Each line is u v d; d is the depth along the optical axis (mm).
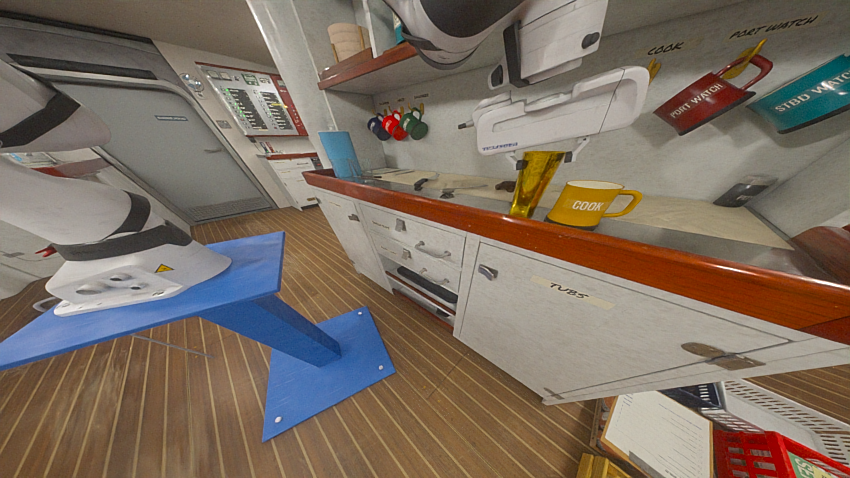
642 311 278
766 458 507
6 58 1331
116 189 286
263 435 654
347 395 751
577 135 261
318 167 2684
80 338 267
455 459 603
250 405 738
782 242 284
